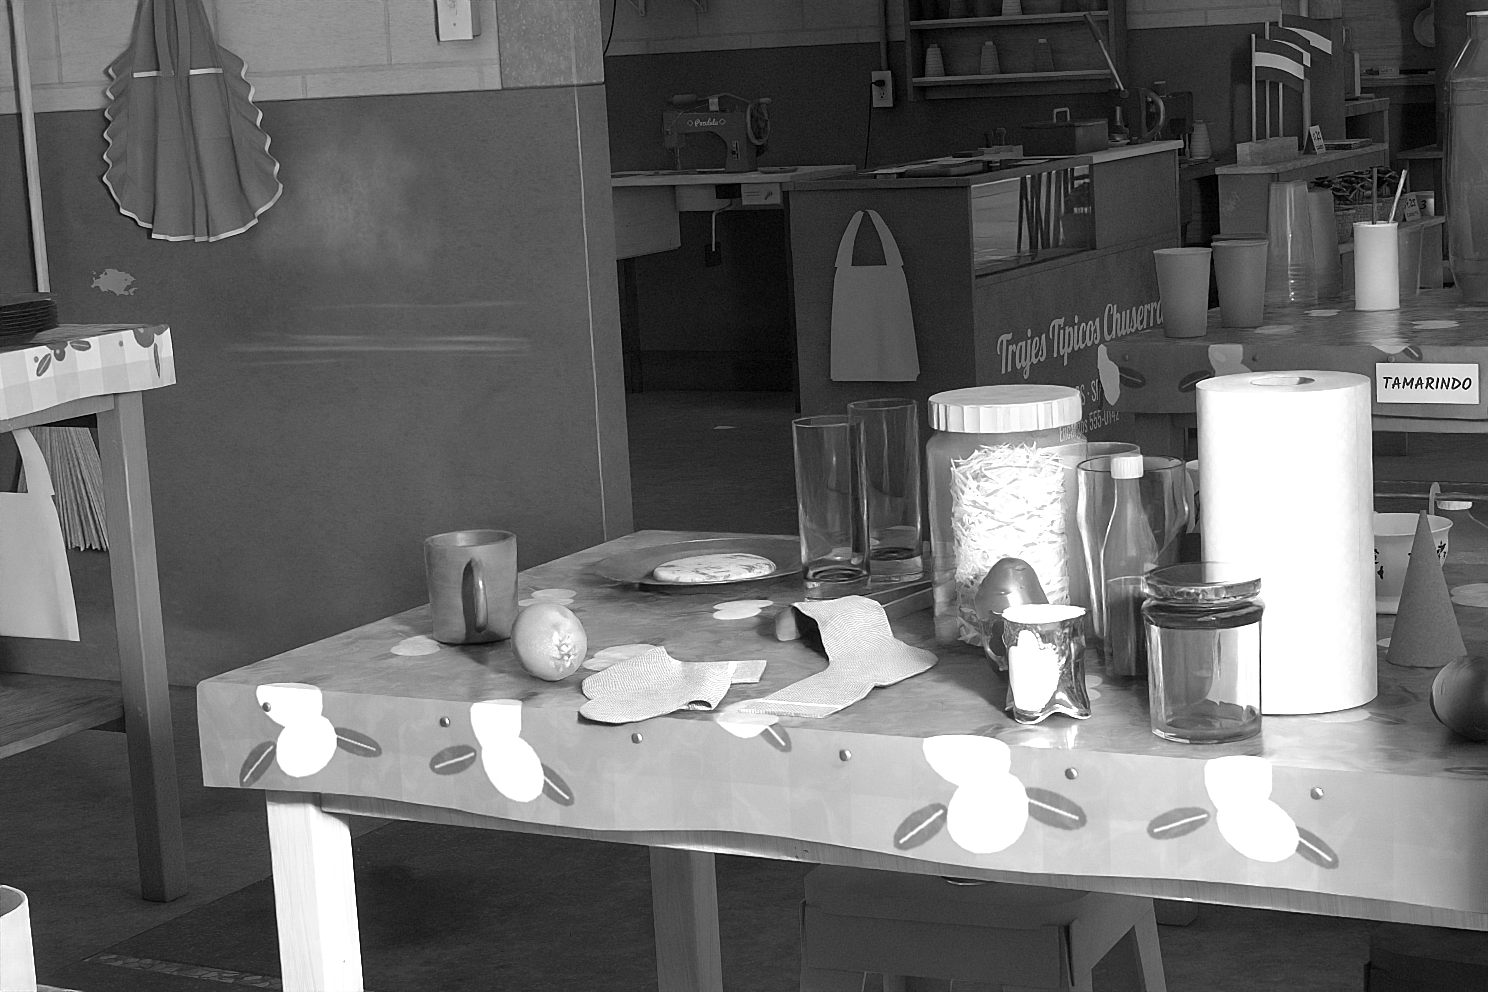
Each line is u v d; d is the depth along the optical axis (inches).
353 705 91.31
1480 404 141.93
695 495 308.04
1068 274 286.38
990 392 92.82
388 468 216.19
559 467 208.65
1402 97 444.48
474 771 89.34
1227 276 154.92
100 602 232.60
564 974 154.40
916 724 83.24
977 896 106.12
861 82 375.81
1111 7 353.19
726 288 390.79
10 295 165.17
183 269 222.66
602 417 206.92
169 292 223.73
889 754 82.09
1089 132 295.05
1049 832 79.96
